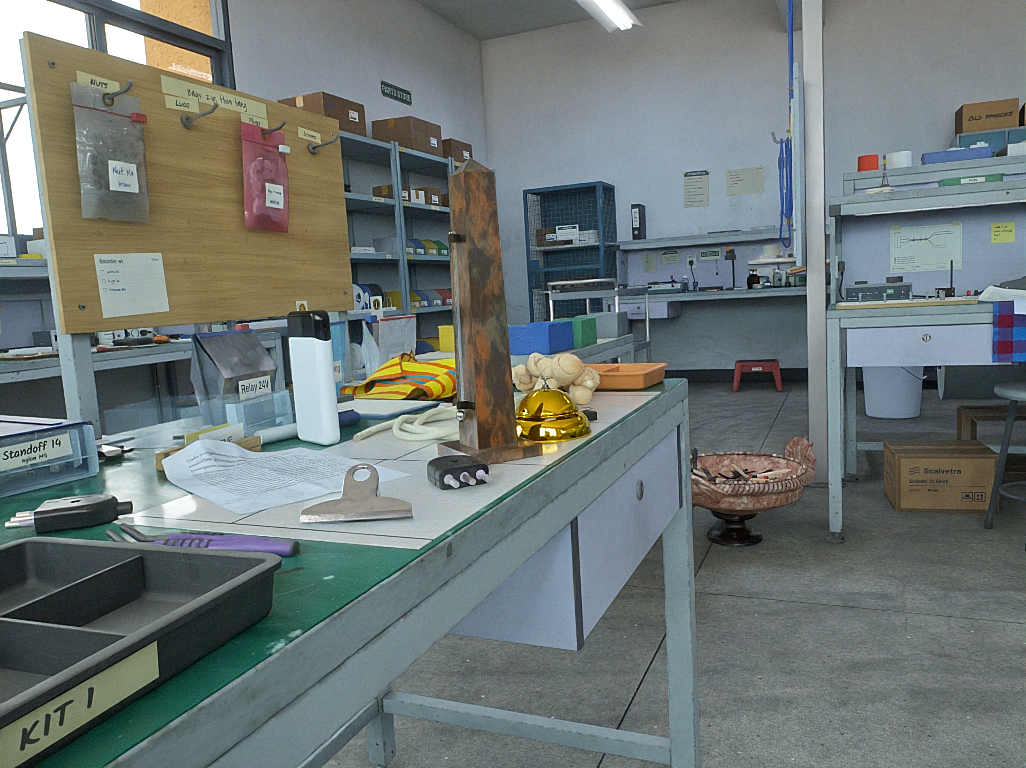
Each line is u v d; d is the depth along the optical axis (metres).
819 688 1.735
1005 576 2.284
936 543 2.588
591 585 0.778
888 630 1.991
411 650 0.450
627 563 0.901
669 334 6.970
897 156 3.257
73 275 0.902
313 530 0.520
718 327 6.795
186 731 0.297
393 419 0.973
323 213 1.330
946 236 3.060
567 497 0.697
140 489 0.675
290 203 1.252
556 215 7.210
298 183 1.270
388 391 1.169
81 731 0.282
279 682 0.345
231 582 0.353
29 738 0.262
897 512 2.937
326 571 0.442
